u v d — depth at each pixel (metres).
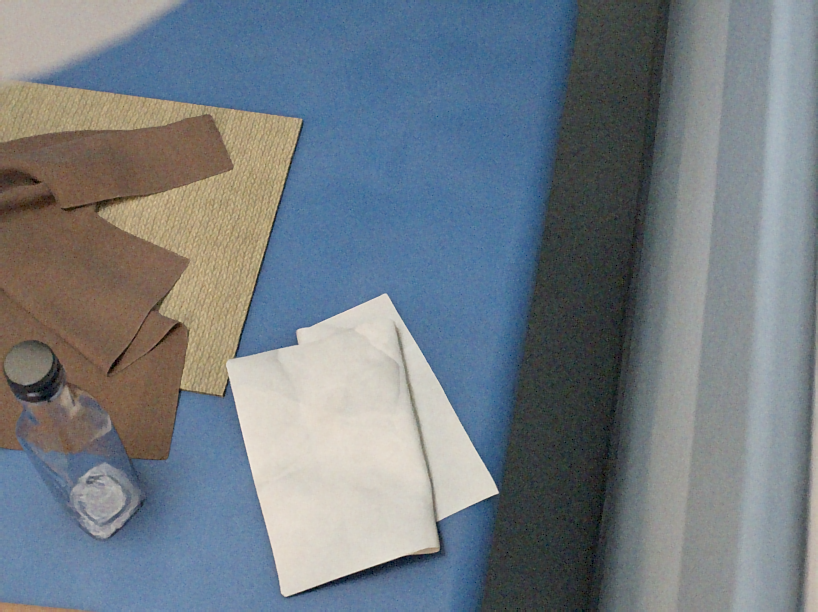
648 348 1.257
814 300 0.460
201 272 1.017
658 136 1.631
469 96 1.104
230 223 1.039
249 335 0.993
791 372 0.443
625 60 1.902
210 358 0.980
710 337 0.578
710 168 0.918
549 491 1.575
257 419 0.944
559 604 1.506
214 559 0.906
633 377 1.414
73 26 0.203
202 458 0.944
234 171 1.064
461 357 0.982
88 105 1.100
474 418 0.957
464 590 0.897
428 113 1.095
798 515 0.419
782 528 0.415
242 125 1.087
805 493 0.424
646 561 0.946
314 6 1.156
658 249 1.327
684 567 0.543
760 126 0.515
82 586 0.898
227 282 1.012
